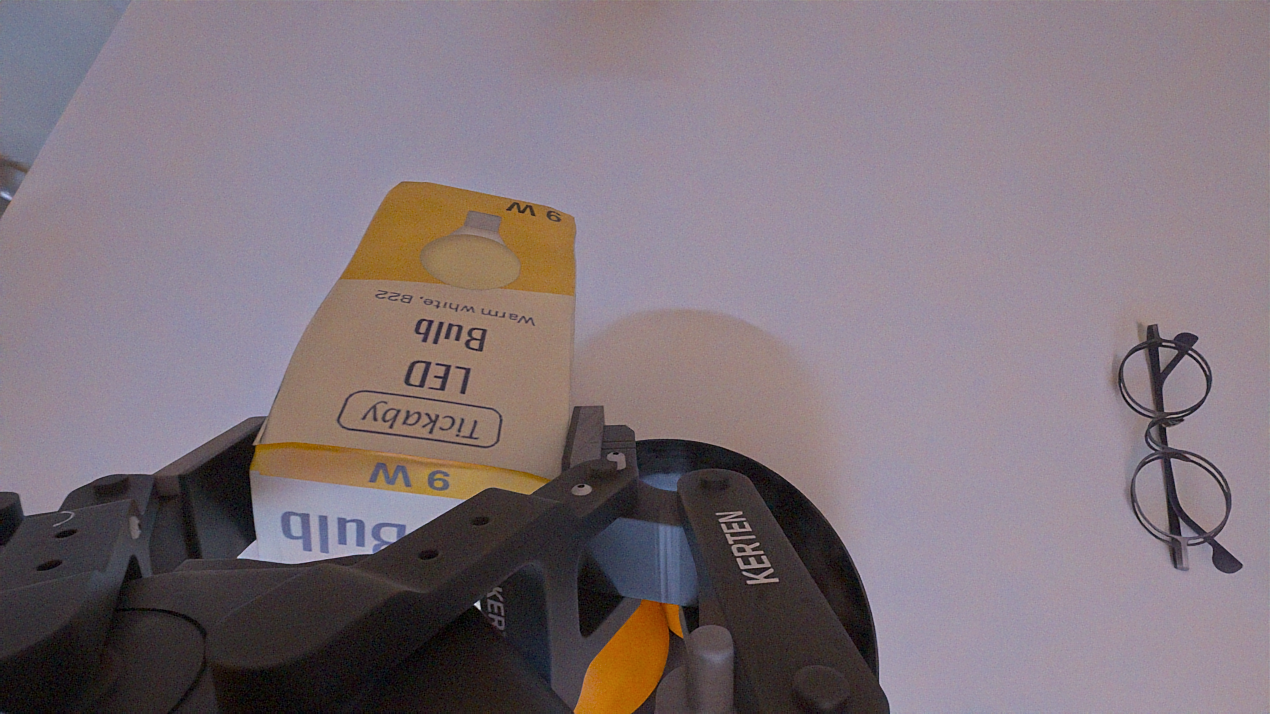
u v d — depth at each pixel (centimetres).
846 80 50.9
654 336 42.5
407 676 6.5
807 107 50.0
